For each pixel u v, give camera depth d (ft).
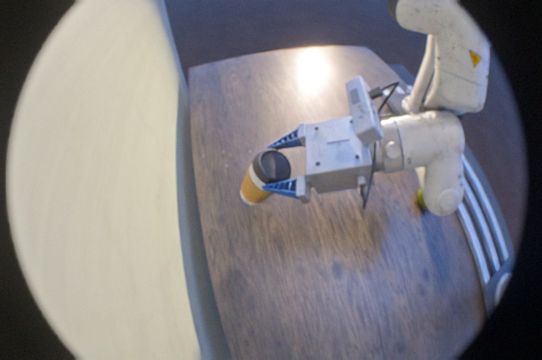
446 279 1.252
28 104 0.341
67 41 0.487
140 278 0.898
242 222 1.590
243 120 2.082
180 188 2.014
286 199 1.669
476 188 1.585
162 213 1.431
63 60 0.491
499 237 1.266
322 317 1.239
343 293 1.310
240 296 1.332
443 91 0.715
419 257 1.376
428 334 1.057
